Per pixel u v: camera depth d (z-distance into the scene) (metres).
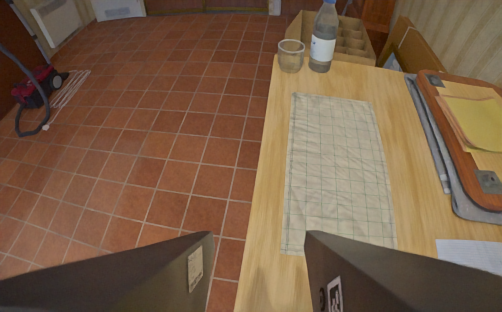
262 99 1.796
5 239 1.158
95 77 2.088
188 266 0.070
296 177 0.497
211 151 1.528
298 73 0.702
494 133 0.467
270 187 0.486
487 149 0.436
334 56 0.918
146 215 1.282
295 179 0.494
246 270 0.393
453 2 0.917
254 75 1.971
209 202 1.326
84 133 1.659
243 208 1.302
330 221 0.439
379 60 1.631
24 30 1.894
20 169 1.474
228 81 1.932
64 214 1.272
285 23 2.552
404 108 0.615
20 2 1.856
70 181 1.412
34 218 1.246
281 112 0.607
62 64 2.326
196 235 0.098
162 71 2.058
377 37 1.679
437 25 1.045
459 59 0.890
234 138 1.584
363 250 0.064
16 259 1.091
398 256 0.053
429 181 0.477
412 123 0.581
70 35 2.535
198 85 1.915
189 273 0.071
